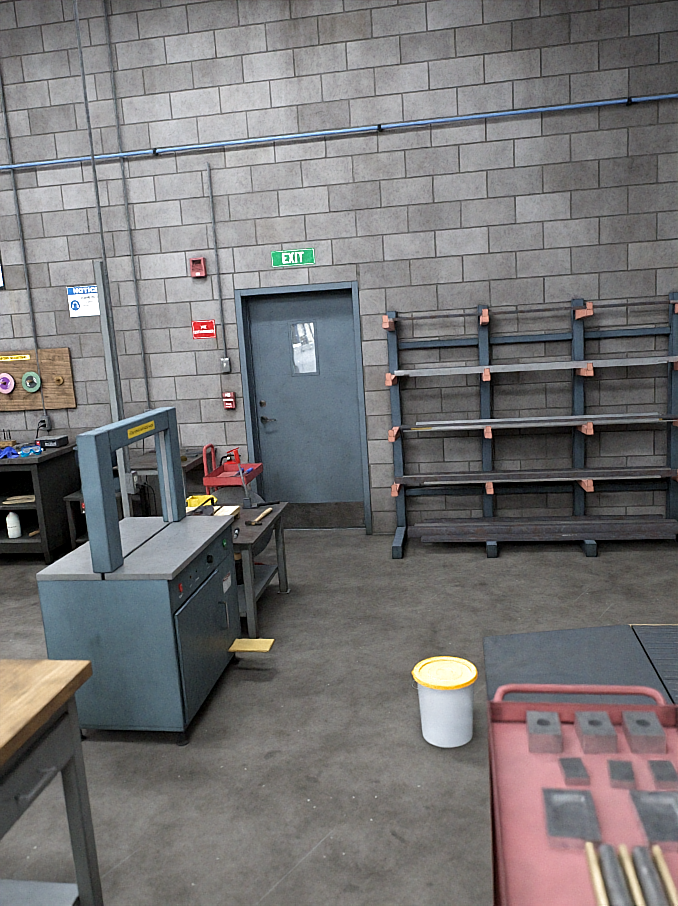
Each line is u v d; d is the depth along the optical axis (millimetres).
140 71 5828
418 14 5441
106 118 5939
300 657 4068
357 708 3501
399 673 3815
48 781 1950
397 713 3435
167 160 5925
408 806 2784
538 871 1373
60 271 6239
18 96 6017
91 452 3050
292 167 5784
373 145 5660
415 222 5718
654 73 5273
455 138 5560
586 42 5306
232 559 3981
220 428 6278
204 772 3078
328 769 3044
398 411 5907
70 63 5902
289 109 5706
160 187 5975
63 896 2195
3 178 6165
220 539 3796
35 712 1861
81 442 3049
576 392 5665
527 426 5461
